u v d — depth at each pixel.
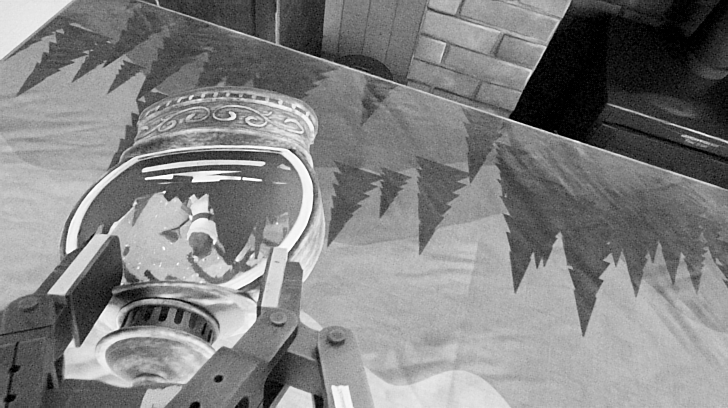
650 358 0.621
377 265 0.639
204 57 0.809
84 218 0.225
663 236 0.735
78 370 0.519
